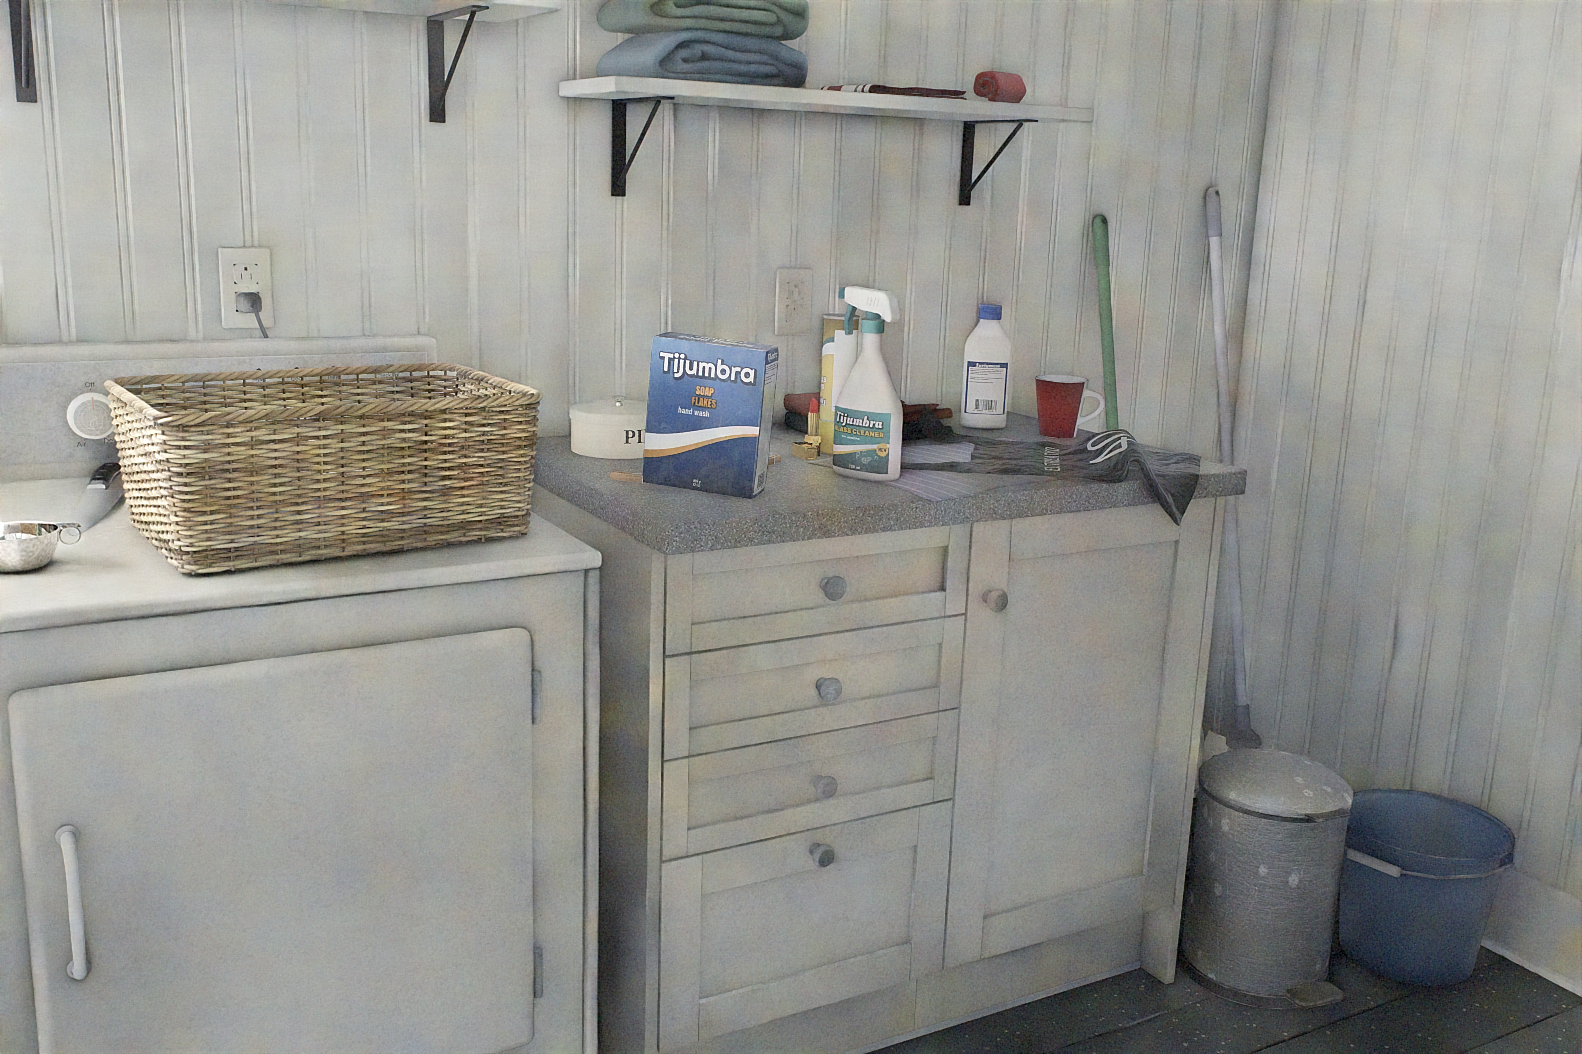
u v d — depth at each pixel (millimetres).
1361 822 2695
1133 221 2854
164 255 2009
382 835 1547
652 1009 1979
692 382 1920
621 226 2330
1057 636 2210
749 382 1901
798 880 2066
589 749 1680
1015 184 2694
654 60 2087
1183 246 2932
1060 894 2336
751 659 1935
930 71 2551
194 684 1417
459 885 1605
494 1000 1659
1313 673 2984
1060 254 2782
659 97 2125
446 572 1541
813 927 2098
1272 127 2957
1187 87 2847
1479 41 2548
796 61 2226
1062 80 2696
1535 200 2483
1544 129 2459
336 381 1781
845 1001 2235
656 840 1923
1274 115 2950
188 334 2047
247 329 2084
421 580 1528
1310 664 2989
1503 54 2511
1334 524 2906
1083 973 2488
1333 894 2433
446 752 1563
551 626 1630
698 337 1950
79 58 1908
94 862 1406
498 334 2269
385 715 1520
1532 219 2491
